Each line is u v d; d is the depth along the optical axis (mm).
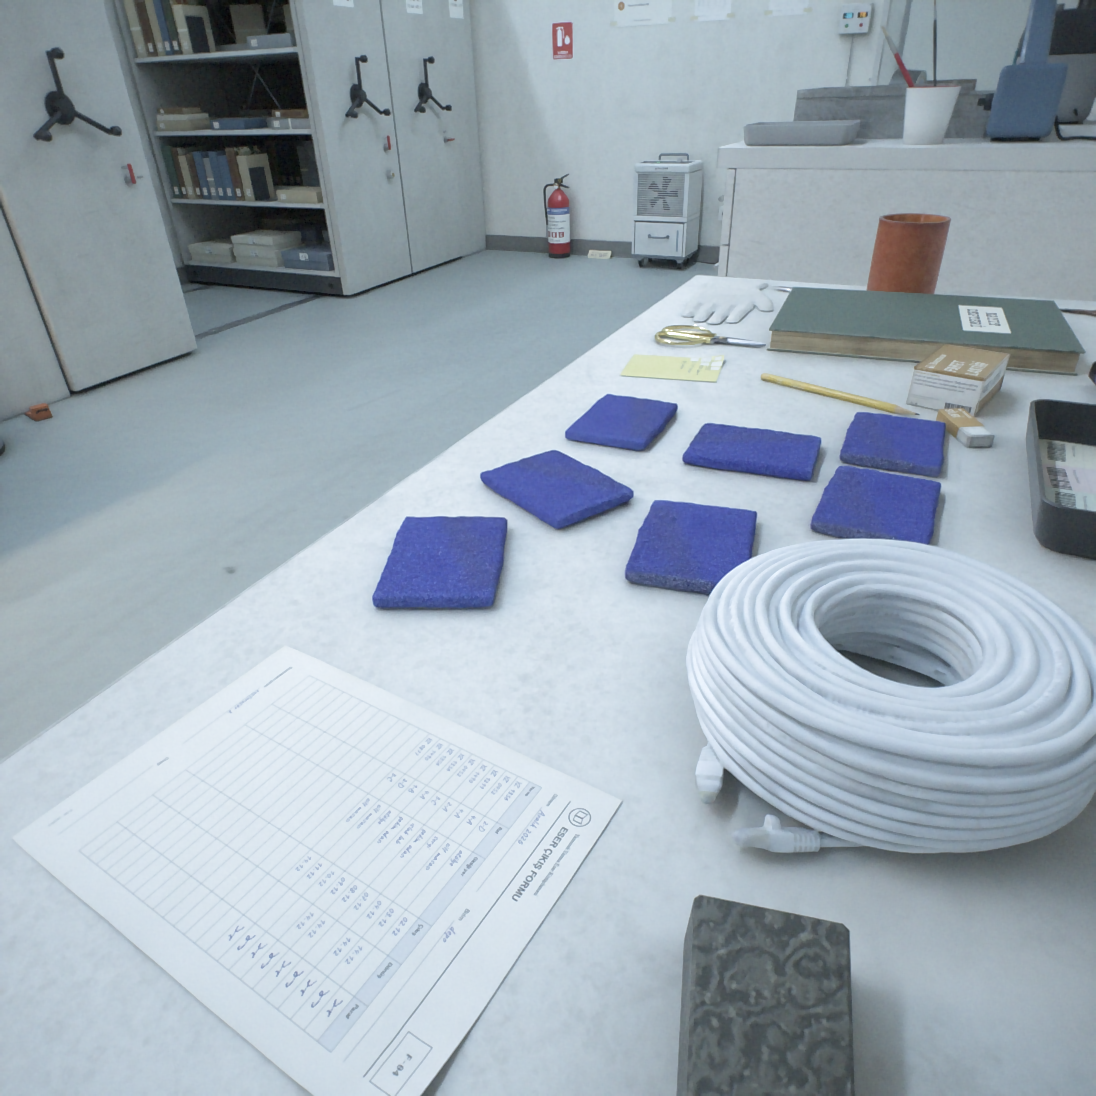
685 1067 212
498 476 574
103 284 3065
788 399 718
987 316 848
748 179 1456
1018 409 679
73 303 2974
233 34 4623
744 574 369
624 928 274
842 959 229
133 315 3207
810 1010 217
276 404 2915
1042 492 472
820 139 1405
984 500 538
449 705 376
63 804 330
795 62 4225
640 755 344
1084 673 297
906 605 360
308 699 382
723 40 4327
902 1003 249
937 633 357
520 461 594
